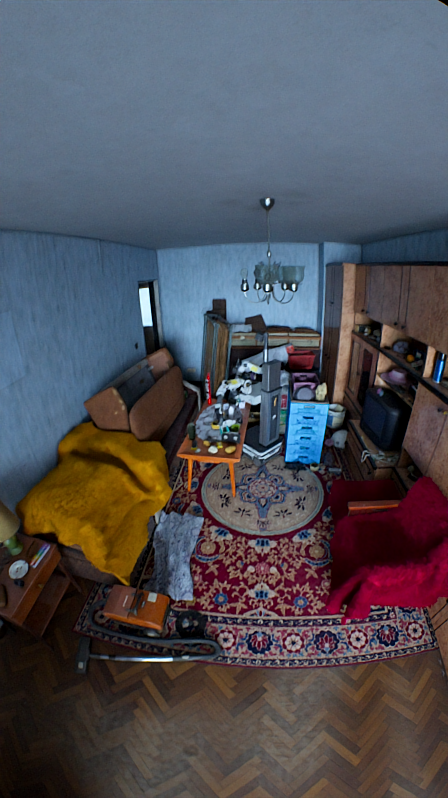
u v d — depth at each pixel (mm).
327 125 642
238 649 1399
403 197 1242
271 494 2729
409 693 897
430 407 1721
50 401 2199
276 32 260
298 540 2182
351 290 3254
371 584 1221
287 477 2944
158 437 2879
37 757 622
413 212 1502
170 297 4908
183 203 1746
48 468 2154
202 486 2904
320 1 155
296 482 2858
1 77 259
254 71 405
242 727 937
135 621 1437
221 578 1915
